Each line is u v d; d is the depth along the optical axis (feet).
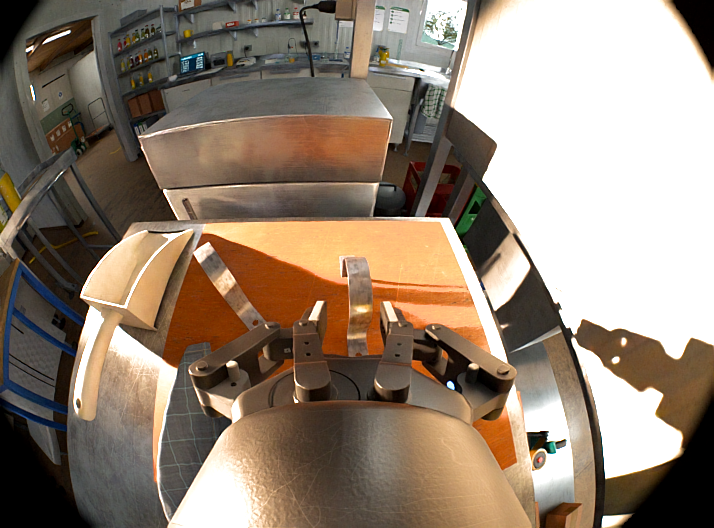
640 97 0.260
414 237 1.022
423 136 7.712
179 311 0.666
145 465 0.263
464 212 3.874
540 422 1.836
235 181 1.174
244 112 0.975
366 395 0.220
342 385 0.237
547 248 0.844
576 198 0.668
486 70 1.107
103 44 2.901
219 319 0.678
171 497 0.210
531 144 0.893
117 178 5.983
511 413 0.514
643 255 0.356
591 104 0.496
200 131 0.918
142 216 4.781
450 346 0.312
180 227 0.938
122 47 3.952
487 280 2.146
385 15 5.666
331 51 6.611
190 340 0.606
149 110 5.961
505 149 1.094
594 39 0.342
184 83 5.000
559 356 3.179
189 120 0.930
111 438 0.264
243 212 1.350
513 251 1.778
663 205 0.267
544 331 1.328
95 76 7.000
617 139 0.421
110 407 0.344
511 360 2.546
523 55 0.774
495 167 1.203
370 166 1.205
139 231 0.888
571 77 0.547
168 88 4.863
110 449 0.231
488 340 0.708
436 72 6.824
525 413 1.979
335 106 1.070
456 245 1.018
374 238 0.997
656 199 0.294
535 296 1.480
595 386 0.445
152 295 0.597
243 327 0.675
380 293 0.817
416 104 6.376
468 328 0.737
